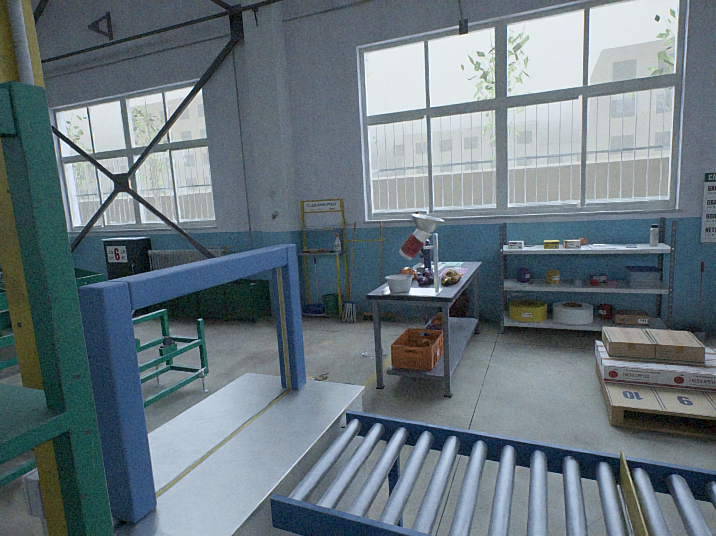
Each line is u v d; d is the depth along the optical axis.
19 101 0.507
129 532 1.155
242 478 1.353
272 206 6.194
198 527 1.157
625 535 1.088
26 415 0.555
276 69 5.843
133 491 1.174
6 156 0.522
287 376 1.961
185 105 6.673
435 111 5.509
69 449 0.566
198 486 1.327
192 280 1.366
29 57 0.761
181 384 3.722
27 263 0.539
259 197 6.252
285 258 1.857
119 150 7.628
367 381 3.933
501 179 5.336
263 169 6.154
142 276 1.230
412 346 3.672
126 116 7.443
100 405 1.155
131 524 1.184
